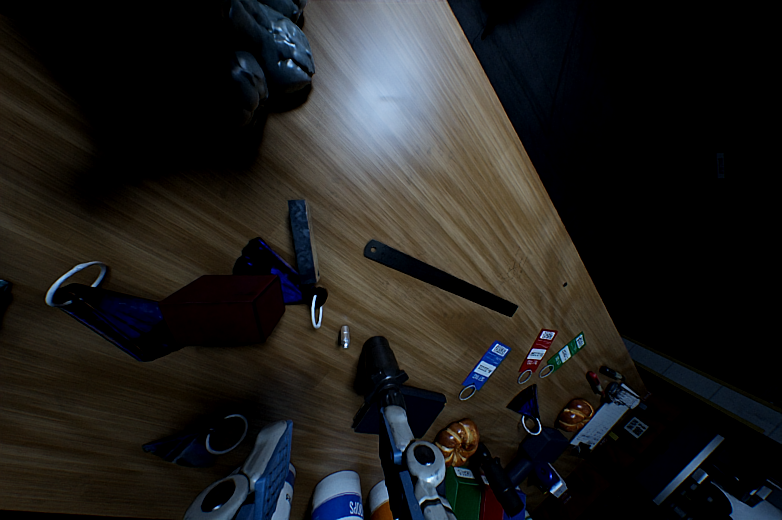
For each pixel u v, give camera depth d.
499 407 0.440
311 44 0.172
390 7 0.180
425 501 0.054
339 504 0.308
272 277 0.197
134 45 0.104
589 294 0.411
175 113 0.160
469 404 0.403
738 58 1.302
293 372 0.264
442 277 0.285
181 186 0.175
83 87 0.142
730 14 1.395
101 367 0.198
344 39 0.177
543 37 1.064
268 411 0.270
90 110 0.147
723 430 1.383
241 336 0.170
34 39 0.130
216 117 0.134
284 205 0.203
